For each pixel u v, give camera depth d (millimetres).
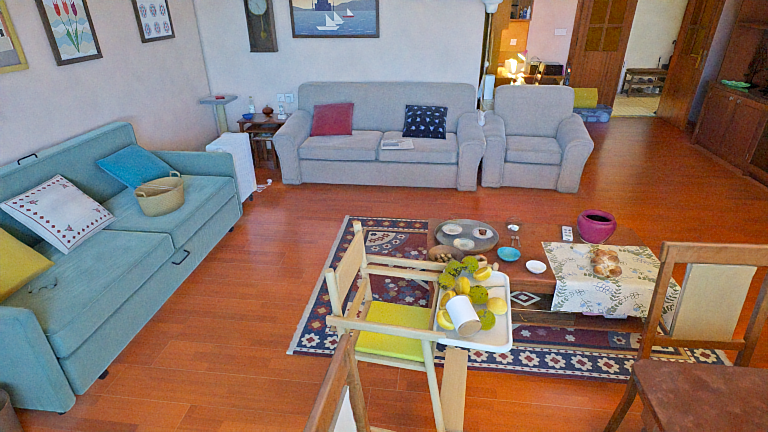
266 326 2489
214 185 3247
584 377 2114
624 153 5017
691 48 5629
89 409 2005
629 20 5893
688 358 2221
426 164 4021
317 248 3243
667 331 2397
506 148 3998
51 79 2871
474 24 4236
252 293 2766
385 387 2093
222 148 3548
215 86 4864
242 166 3735
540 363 2200
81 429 1913
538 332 2405
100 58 3280
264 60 4660
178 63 4271
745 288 1450
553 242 2399
